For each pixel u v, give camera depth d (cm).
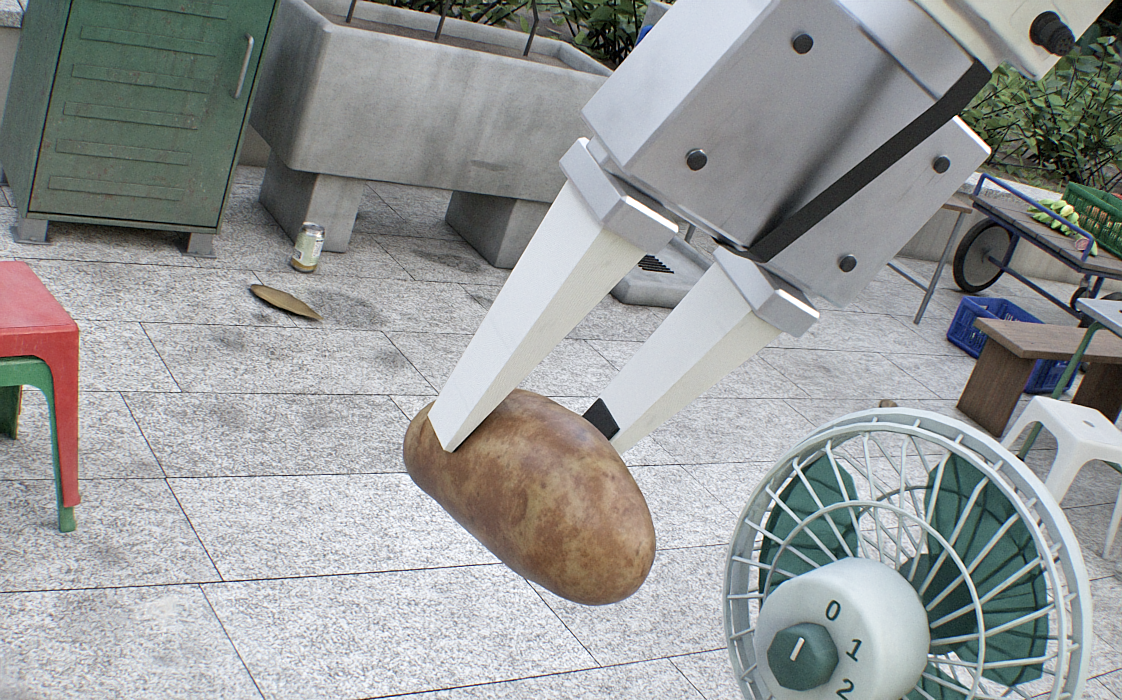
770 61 37.3
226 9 293.1
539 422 43.3
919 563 60.1
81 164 294.5
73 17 276.2
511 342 42.3
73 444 200.7
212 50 296.5
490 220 383.0
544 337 42.1
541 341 42.2
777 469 59.9
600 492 41.6
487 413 43.7
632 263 41.1
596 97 39.7
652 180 38.6
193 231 317.6
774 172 40.3
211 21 293.1
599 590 41.9
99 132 292.9
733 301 45.3
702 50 37.2
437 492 45.8
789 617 53.5
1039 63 37.6
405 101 336.0
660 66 38.2
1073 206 515.0
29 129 292.9
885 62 38.9
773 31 36.6
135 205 306.4
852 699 51.5
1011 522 51.5
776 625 53.9
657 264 418.5
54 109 284.6
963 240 523.7
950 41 37.4
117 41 283.9
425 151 346.8
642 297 389.6
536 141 361.7
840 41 37.7
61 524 205.1
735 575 63.4
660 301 393.8
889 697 52.4
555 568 41.9
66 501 203.2
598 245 40.1
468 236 392.5
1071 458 317.3
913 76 39.9
